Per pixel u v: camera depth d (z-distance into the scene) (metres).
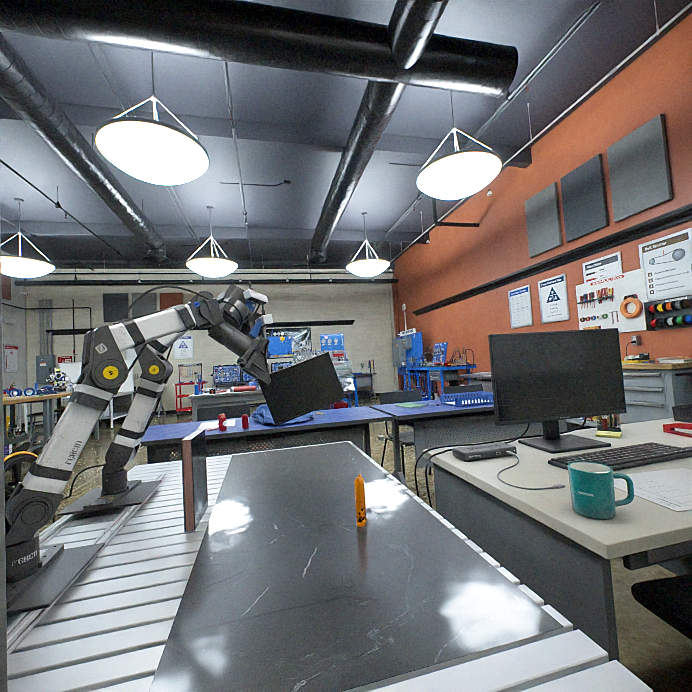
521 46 3.692
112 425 7.613
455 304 7.896
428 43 2.948
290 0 3.085
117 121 2.825
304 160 5.495
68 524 0.889
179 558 0.697
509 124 4.937
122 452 1.004
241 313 0.951
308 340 10.726
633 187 3.996
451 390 3.422
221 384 9.475
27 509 0.598
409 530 0.752
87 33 2.515
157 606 0.557
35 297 9.173
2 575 0.164
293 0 3.086
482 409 2.285
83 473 4.101
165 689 0.408
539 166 5.366
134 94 4.005
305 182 6.154
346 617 0.505
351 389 5.285
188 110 4.300
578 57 3.876
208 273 6.658
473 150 3.547
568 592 0.737
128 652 0.474
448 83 3.179
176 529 0.829
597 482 0.710
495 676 0.399
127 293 9.632
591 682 0.385
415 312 9.791
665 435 1.336
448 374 6.580
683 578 0.931
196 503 0.842
